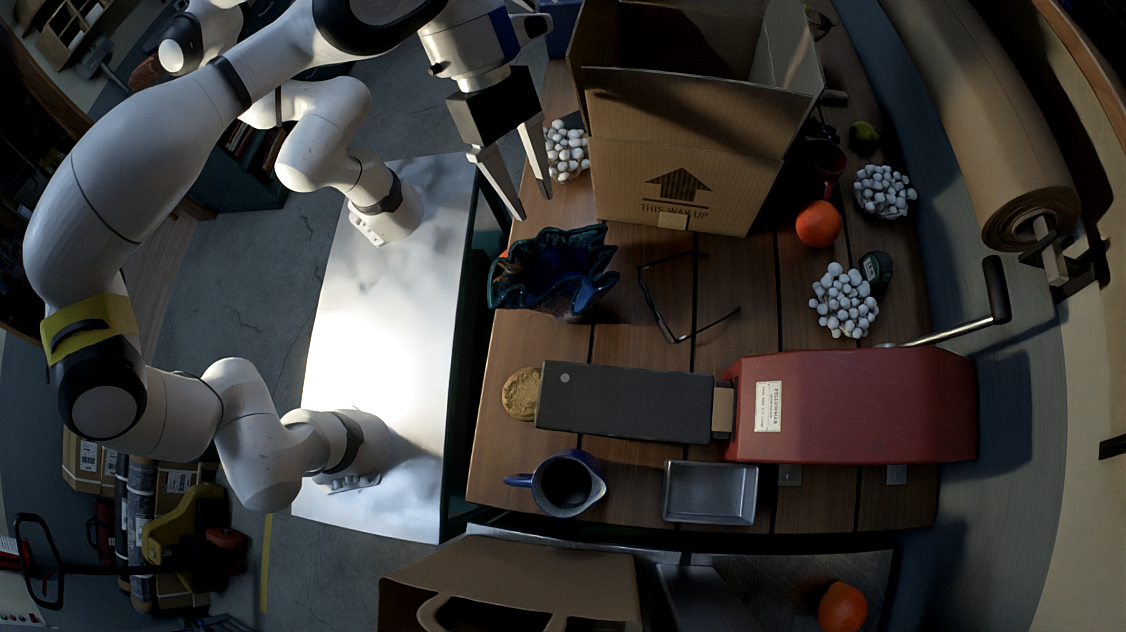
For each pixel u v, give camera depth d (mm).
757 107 415
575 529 721
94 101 1034
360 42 270
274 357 1672
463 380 1190
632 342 677
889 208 627
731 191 589
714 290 686
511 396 665
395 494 798
